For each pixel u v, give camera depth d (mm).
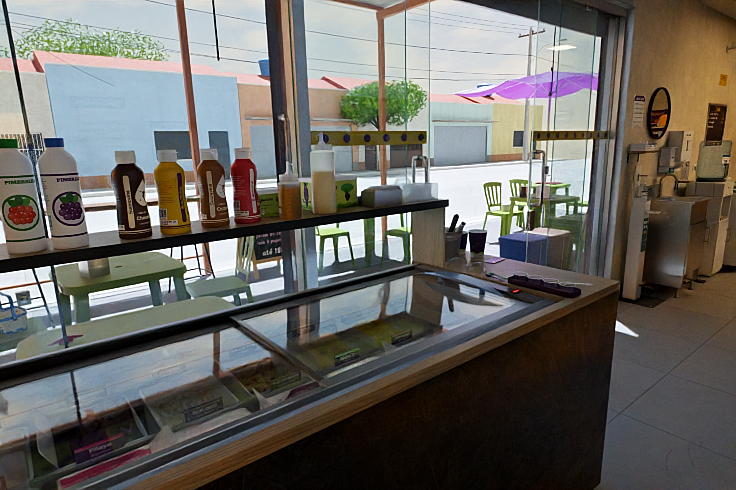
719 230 4655
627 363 2993
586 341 1658
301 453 920
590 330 1664
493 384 1319
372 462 1053
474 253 2174
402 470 1125
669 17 4049
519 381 1407
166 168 1266
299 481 928
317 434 938
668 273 4191
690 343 3258
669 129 4438
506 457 1430
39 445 1040
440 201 1923
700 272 4808
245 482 848
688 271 4131
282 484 902
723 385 2697
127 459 1064
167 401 1417
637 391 2658
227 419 1235
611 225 4044
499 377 1333
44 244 1136
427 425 1159
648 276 4328
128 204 1223
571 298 1577
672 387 2690
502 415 1376
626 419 2395
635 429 2311
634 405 2519
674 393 2627
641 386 2710
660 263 4230
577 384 1666
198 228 1392
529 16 3200
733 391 2631
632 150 3919
